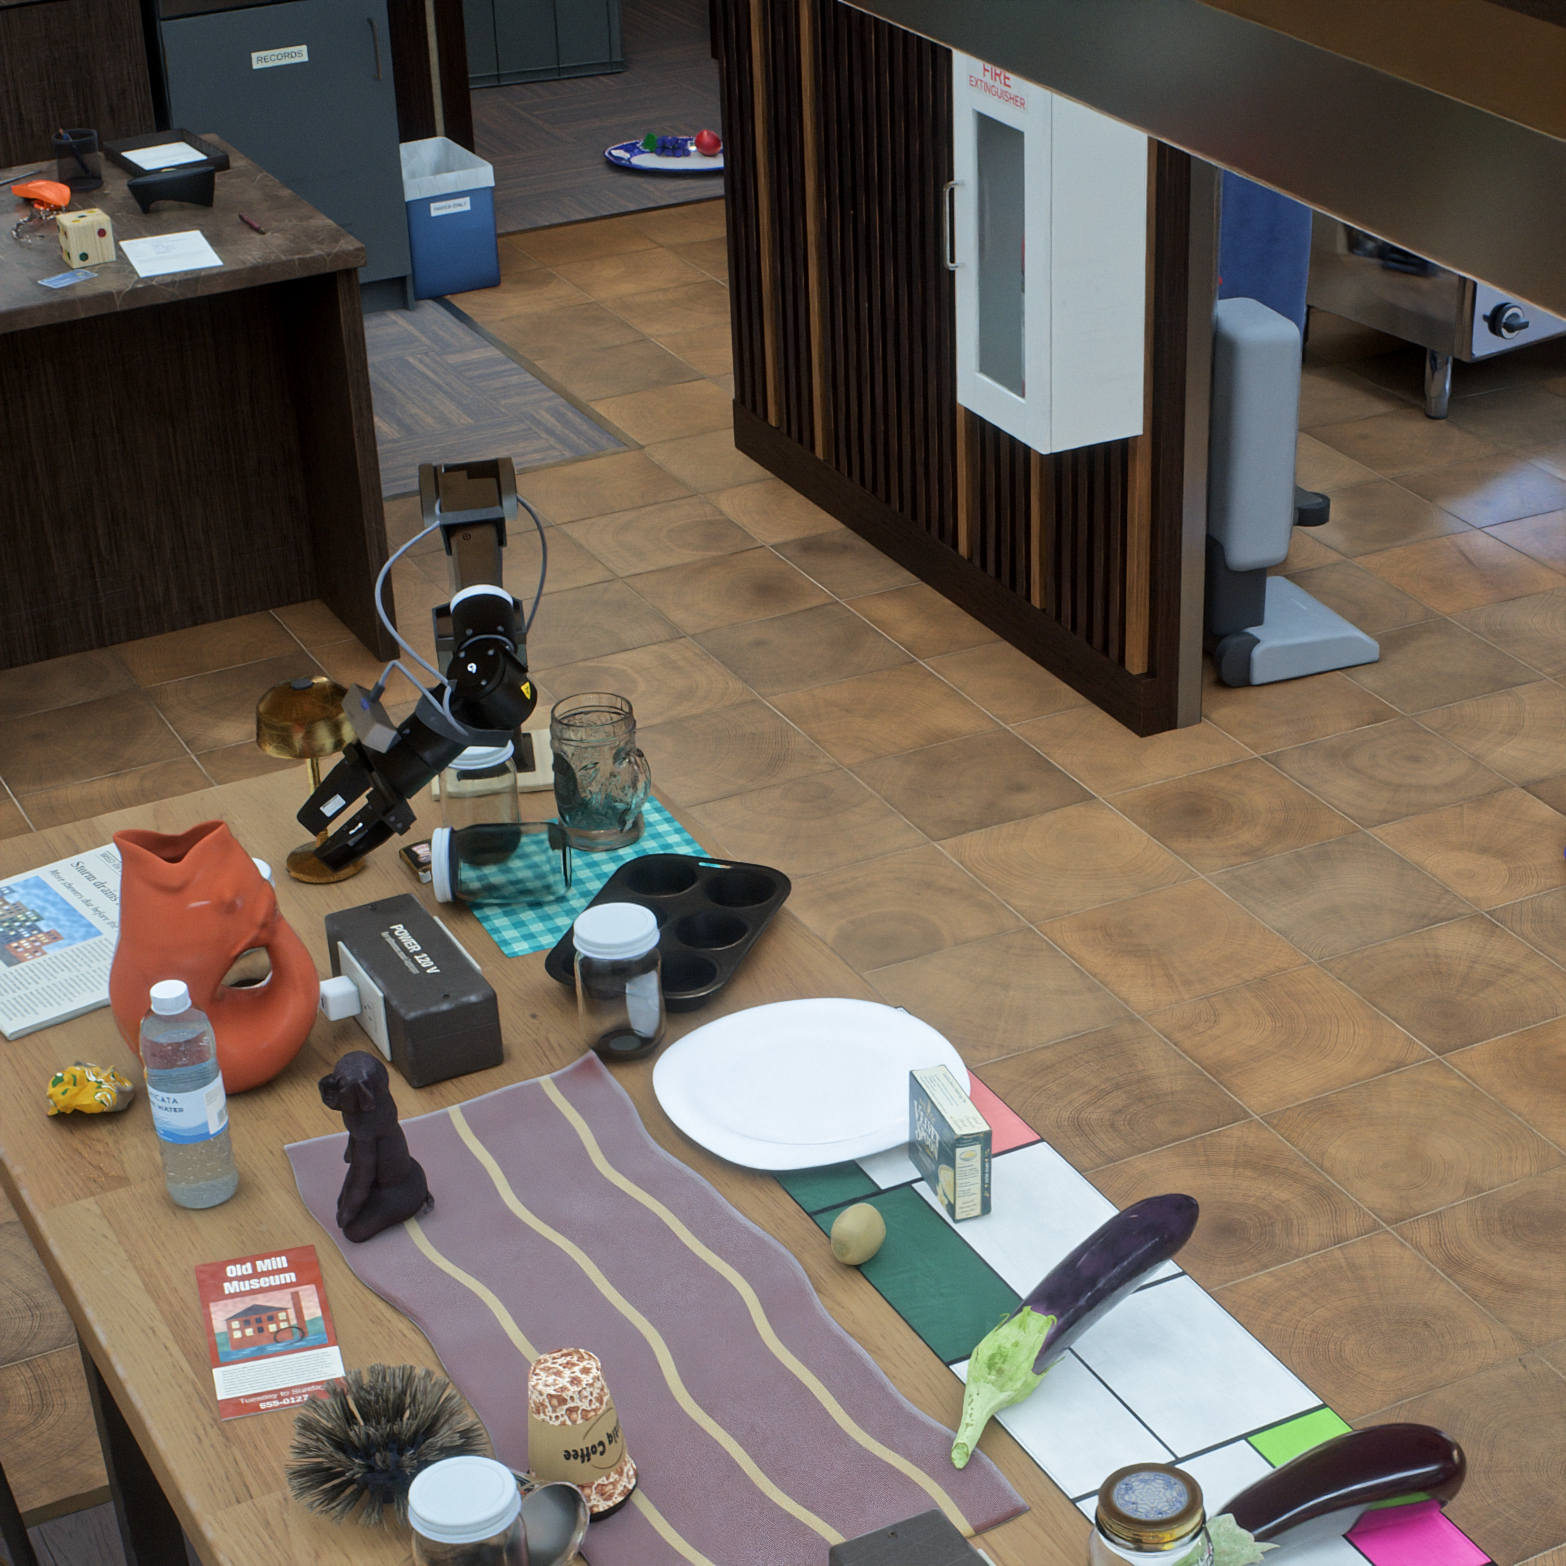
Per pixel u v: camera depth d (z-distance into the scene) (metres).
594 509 6.367
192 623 5.880
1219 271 5.586
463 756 3.071
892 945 4.863
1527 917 4.944
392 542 6.227
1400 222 1.158
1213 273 5.322
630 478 6.510
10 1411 3.880
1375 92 1.148
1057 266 4.929
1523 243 1.099
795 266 6.171
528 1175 2.681
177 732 5.502
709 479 6.504
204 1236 2.606
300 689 3.031
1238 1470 2.353
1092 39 1.307
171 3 6.772
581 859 3.160
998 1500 2.320
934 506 5.915
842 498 6.260
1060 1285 2.424
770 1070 2.803
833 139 5.847
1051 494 5.504
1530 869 5.078
